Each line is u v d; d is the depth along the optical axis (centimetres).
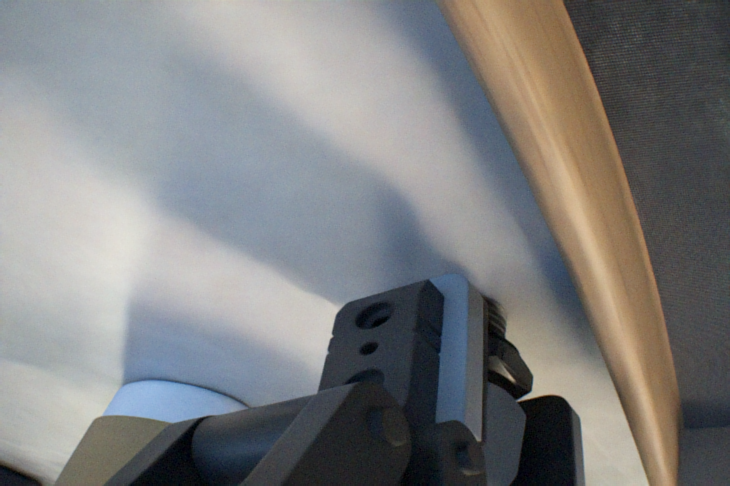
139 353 19.9
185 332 18.1
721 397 15.0
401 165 11.6
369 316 11.8
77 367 21.9
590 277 8.7
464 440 9.2
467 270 13.7
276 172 12.2
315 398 7.6
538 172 7.3
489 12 5.8
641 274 10.9
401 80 10.0
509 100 6.6
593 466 22.0
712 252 10.9
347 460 6.8
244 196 12.9
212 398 20.8
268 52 10.0
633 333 9.9
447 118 10.5
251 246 14.3
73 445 30.9
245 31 9.7
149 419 19.7
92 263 16.0
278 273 15.0
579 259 8.5
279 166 12.1
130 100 11.3
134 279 16.2
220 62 10.3
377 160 11.6
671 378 14.3
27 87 11.3
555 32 7.3
